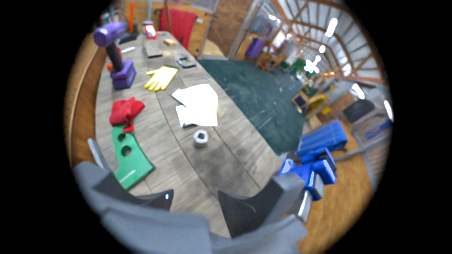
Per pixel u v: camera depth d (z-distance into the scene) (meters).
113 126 0.175
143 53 0.417
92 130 0.145
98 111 0.177
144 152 0.211
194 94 0.401
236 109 0.460
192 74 0.475
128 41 0.410
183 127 0.306
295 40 4.524
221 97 0.464
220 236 0.158
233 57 3.114
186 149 0.273
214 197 0.226
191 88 0.414
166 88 0.359
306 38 6.429
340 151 0.828
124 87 0.260
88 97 0.145
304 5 2.013
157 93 0.328
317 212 0.519
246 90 2.338
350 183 0.448
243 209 0.053
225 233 0.170
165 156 0.234
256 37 2.615
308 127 2.967
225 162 0.300
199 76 0.488
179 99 0.342
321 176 0.188
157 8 0.770
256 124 1.798
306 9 2.616
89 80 0.151
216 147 0.317
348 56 3.016
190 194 0.207
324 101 2.661
